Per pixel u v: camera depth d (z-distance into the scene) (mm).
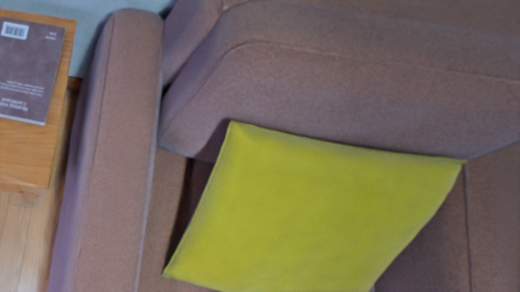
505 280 706
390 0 625
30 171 843
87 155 826
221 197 731
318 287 757
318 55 581
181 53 762
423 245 802
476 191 750
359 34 568
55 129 862
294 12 586
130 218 764
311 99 633
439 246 772
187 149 860
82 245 768
